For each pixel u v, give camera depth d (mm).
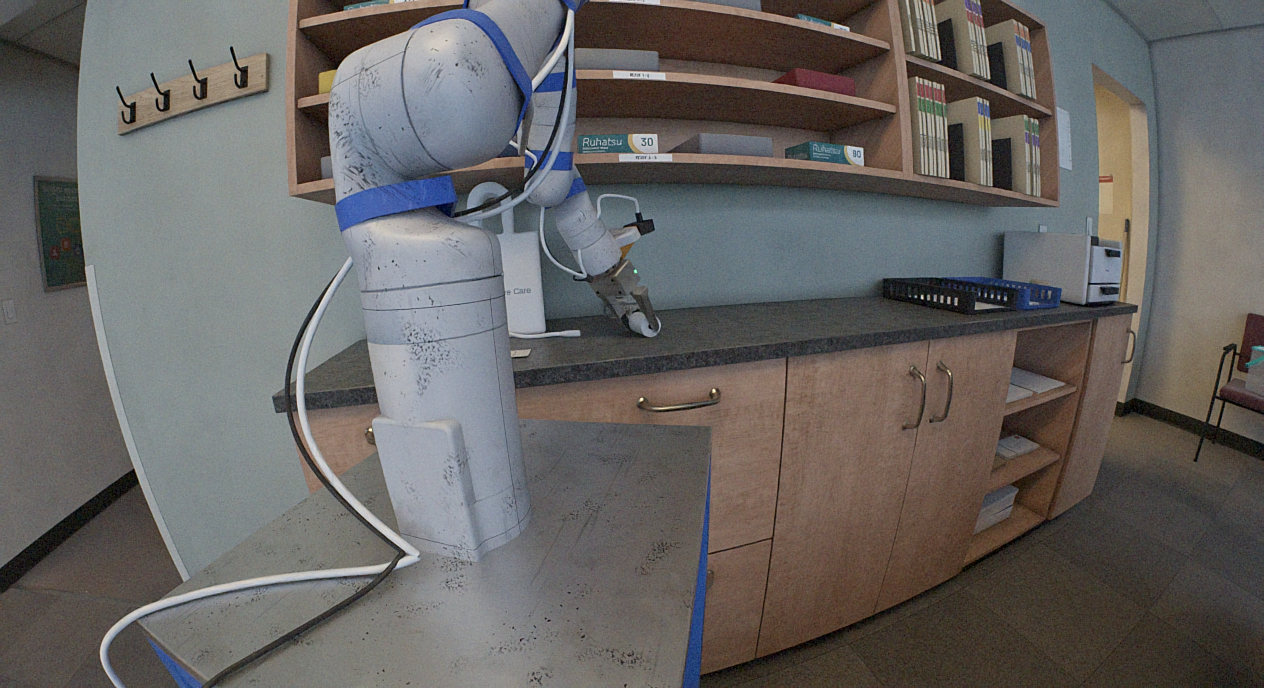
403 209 235
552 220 1061
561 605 230
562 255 1086
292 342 985
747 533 866
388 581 245
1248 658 432
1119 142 1906
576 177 699
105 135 707
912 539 1011
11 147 957
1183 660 571
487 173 772
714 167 855
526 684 178
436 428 245
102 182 737
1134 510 1229
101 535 1381
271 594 220
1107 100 1896
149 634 168
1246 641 477
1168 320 1789
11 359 1081
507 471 283
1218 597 666
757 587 914
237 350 952
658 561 264
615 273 753
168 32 691
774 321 942
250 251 907
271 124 845
